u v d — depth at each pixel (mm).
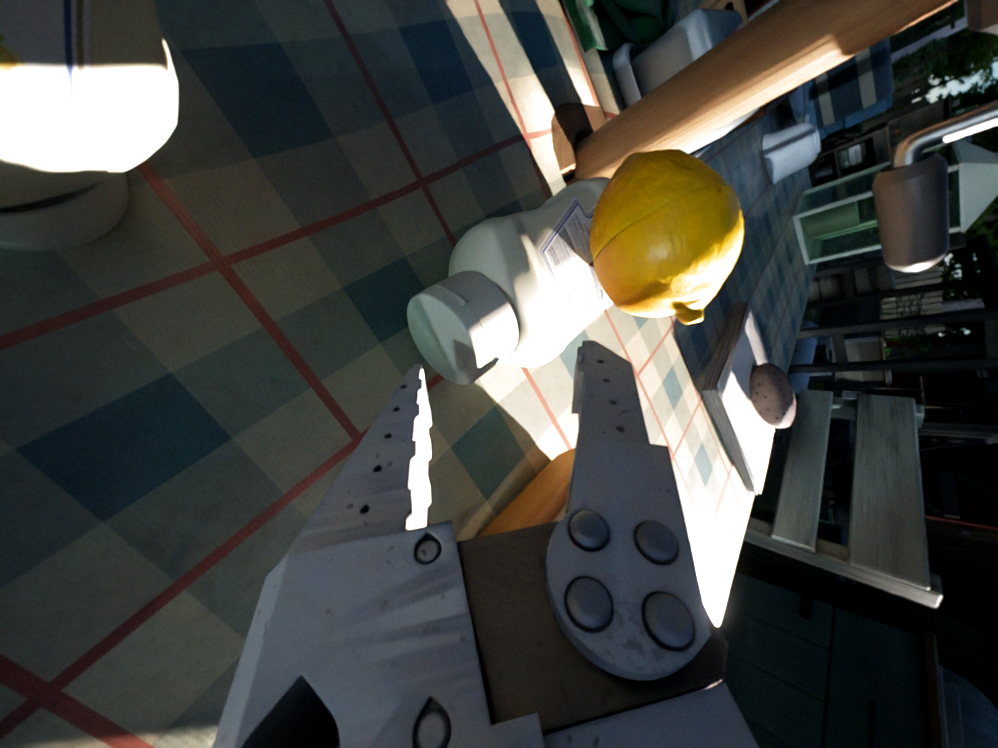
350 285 137
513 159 199
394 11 157
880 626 1203
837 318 4932
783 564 1521
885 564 531
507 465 182
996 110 141
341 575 52
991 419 4615
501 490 178
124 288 97
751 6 460
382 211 147
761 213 538
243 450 112
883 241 181
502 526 156
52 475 87
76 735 87
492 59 194
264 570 114
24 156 59
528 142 208
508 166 196
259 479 114
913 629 1277
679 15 375
